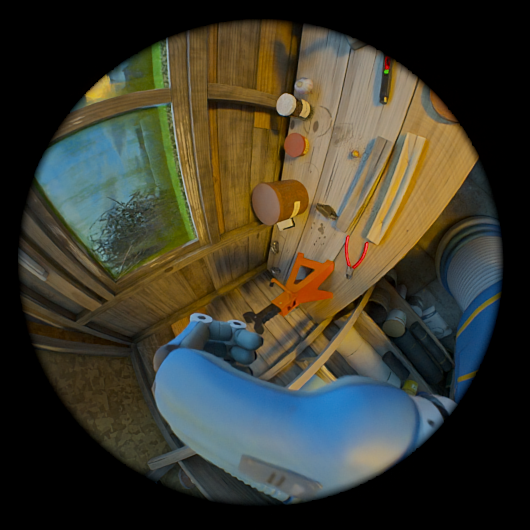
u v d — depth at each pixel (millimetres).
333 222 452
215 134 308
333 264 531
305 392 51
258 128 358
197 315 146
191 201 407
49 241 109
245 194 563
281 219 476
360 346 547
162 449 217
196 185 379
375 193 280
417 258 674
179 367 54
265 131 381
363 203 319
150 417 332
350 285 498
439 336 519
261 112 311
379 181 254
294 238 670
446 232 402
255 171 498
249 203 610
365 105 156
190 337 94
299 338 795
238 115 291
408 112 95
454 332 411
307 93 211
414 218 214
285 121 377
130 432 187
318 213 488
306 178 449
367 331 588
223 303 917
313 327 843
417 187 175
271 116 341
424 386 268
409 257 735
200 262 667
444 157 88
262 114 319
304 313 908
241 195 552
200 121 226
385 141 173
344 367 653
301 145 348
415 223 216
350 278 476
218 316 850
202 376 52
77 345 238
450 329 440
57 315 170
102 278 308
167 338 702
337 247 485
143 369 532
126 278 391
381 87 92
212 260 710
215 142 329
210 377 53
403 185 195
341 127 244
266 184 414
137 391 401
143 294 520
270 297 967
